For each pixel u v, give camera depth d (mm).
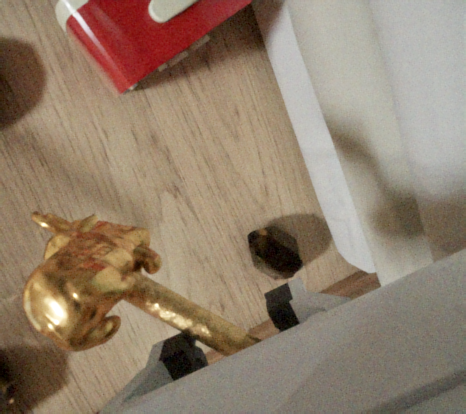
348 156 266
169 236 352
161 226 348
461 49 167
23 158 310
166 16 236
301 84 306
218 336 149
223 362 111
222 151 353
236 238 369
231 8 250
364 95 233
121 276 143
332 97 255
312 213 387
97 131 322
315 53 253
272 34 307
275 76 355
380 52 224
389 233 266
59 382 346
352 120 248
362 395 79
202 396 101
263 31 322
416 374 78
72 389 350
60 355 342
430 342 83
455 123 181
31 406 342
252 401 91
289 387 90
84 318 131
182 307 153
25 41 298
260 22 321
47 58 304
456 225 201
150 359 151
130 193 337
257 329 383
